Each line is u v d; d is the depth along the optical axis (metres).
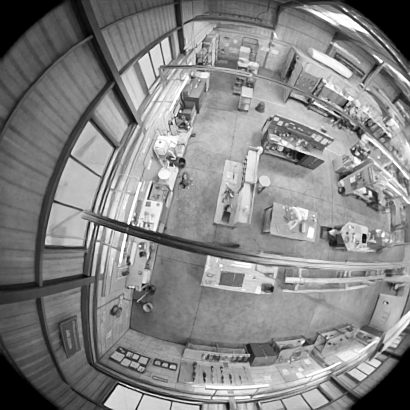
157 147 3.863
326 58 3.304
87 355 1.716
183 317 4.203
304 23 2.543
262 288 3.576
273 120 4.193
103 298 2.635
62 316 1.476
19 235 0.911
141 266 3.725
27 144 0.854
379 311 3.070
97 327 2.252
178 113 4.663
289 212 4.093
